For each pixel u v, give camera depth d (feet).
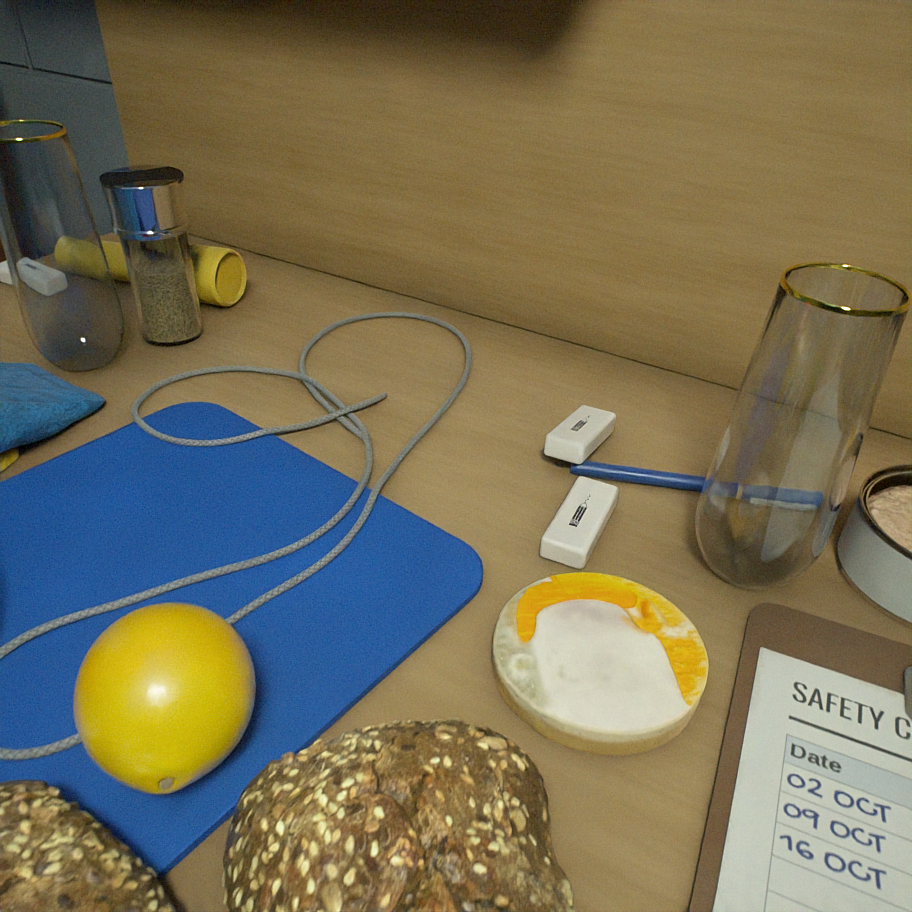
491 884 0.736
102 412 1.569
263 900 0.725
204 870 0.845
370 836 0.740
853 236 1.454
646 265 1.689
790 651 1.112
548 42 1.556
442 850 0.743
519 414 1.619
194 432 1.497
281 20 1.842
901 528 1.190
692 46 1.430
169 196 1.609
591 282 1.777
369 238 2.039
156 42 2.069
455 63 1.677
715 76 1.435
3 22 2.405
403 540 1.267
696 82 1.457
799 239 1.504
